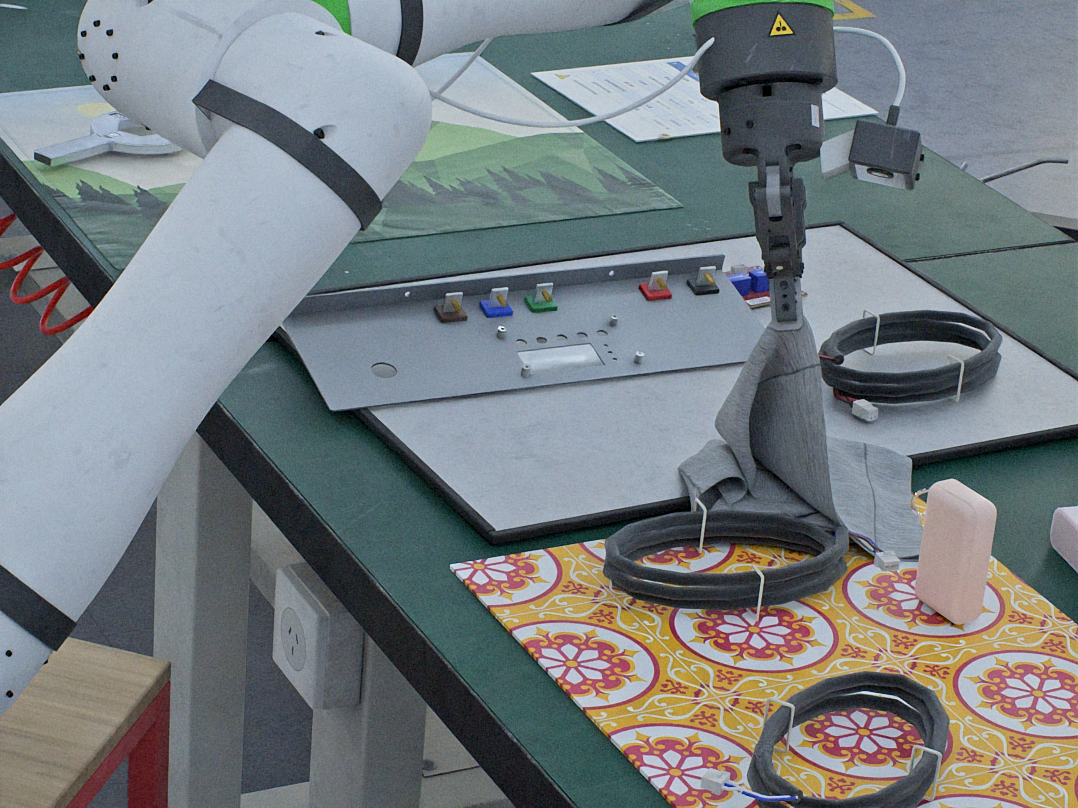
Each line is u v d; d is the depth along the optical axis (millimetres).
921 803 1777
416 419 2201
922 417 2279
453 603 1967
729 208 2688
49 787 1946
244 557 2578
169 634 2645
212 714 2635
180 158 2690
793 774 1797
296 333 2262
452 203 2640
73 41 2978
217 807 2684
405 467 2148
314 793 2362
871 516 2106
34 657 1733
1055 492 2199
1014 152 5317
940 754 1765
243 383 2257
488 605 1962
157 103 1855
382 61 1775
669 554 2050
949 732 1858
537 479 2125
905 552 2076
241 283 1748
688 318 2373
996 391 2337
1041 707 1895
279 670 3421
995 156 5287
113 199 2583
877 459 2181
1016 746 1848
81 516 1718
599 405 2250
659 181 2738
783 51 2026
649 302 2381
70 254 2513
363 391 2219
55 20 3037
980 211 2739
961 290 2554
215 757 2658
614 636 1938
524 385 2262
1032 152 5326
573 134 2835
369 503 2091
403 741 2269
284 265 1758
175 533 2592
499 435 2187
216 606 2587
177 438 1758
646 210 2664
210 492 2532
